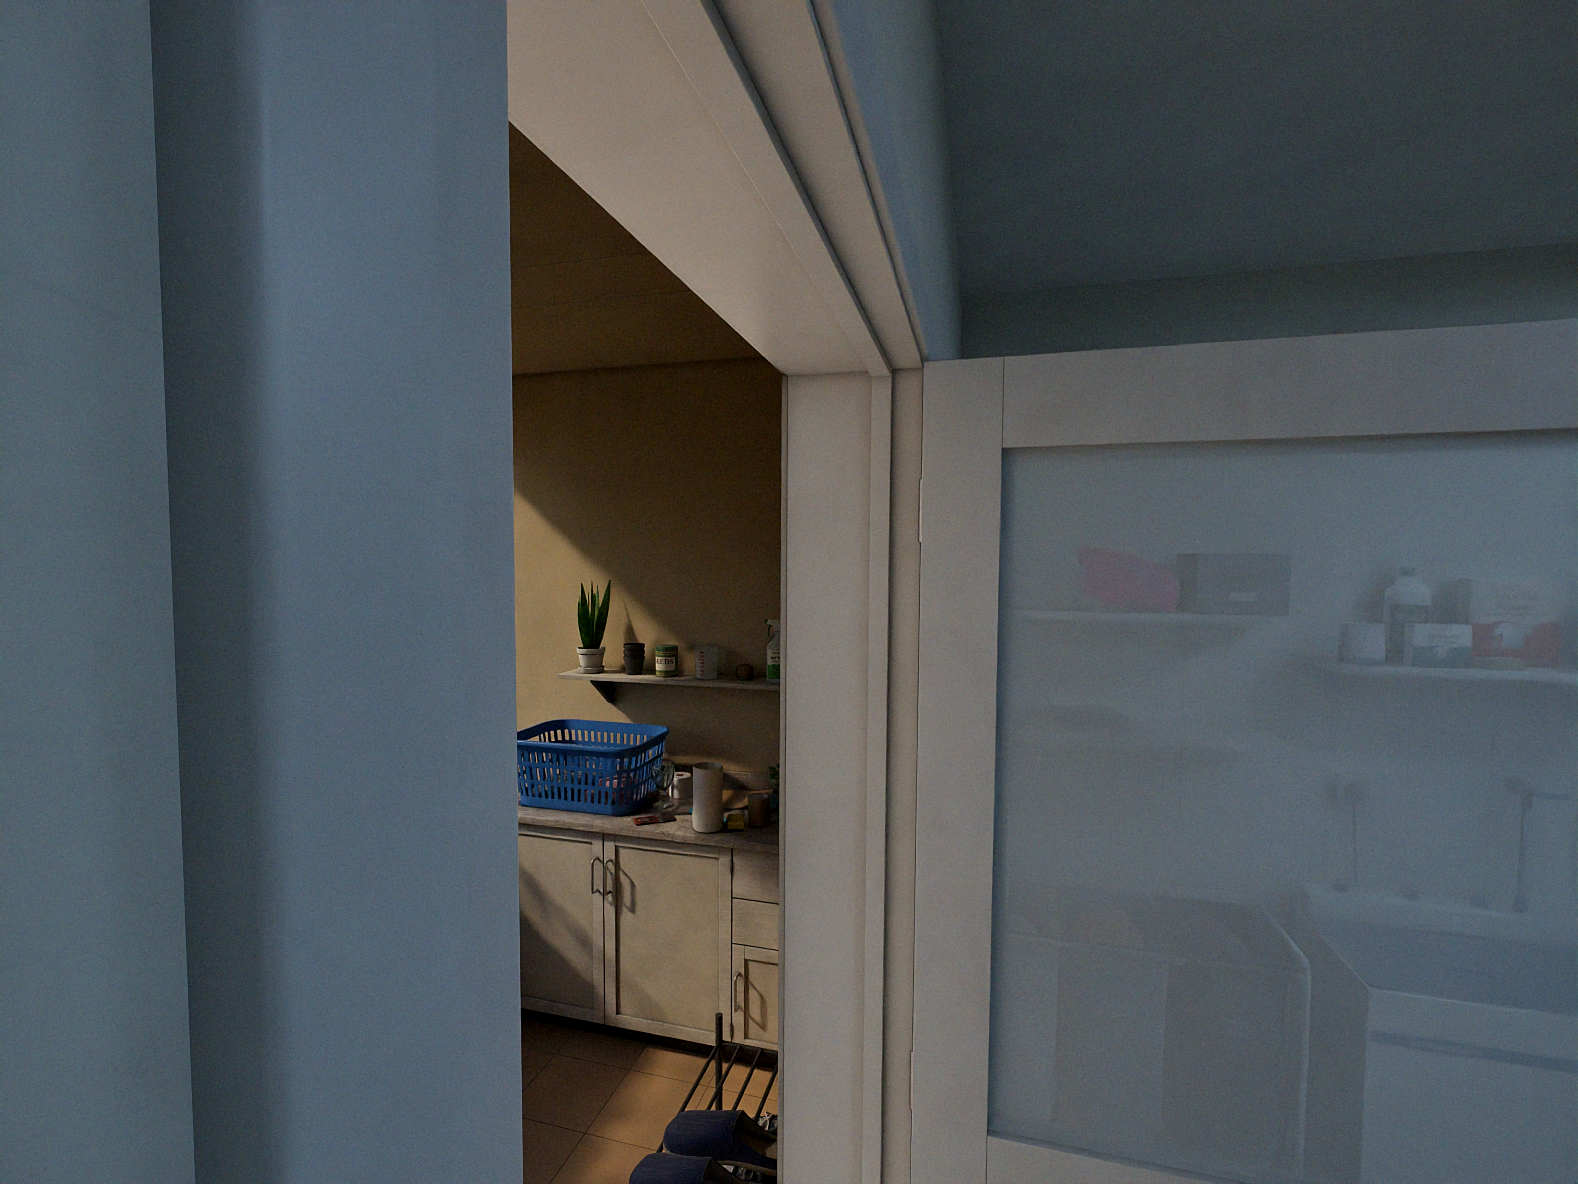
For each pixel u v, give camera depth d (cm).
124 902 7.9
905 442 104.4
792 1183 114.8
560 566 325.1
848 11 39.3
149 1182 8.2
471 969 11.4
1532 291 199.9
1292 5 113.9
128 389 7.9
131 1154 8.0
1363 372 85.5
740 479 300.5
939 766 101.0
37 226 7.1
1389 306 208.8
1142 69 128.9
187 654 8.3
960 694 99.7
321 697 8.6
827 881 110.8
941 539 99.4
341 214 8.8
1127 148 153.5
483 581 11.7
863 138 48.3
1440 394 83.6
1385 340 84.7
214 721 8.2
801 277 70.5
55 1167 7.4
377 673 9.4
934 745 101.0
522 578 330.7
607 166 50.8
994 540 97.5
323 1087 8.8
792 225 57.0
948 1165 103.4
